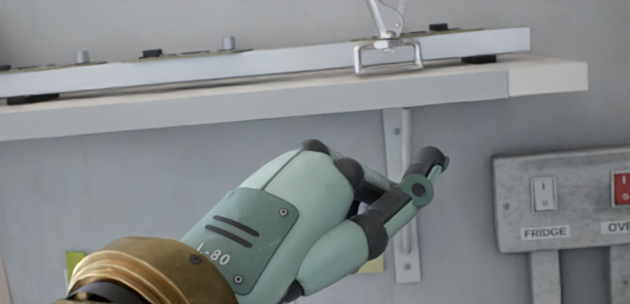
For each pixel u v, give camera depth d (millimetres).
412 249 769
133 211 780
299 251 309
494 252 770
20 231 788
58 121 545
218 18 750
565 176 734
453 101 531
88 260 285
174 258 274
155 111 541
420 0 739
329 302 784
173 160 771
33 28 759
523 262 770
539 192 735
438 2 739
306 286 313
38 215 785
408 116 599
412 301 780
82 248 787
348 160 333
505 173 736
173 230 781
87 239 786
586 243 742
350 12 743
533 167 734
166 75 631
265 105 537
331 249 315
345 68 747
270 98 536
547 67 526
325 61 624
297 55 624
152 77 631
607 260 758
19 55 763
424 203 342
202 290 270
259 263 300
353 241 321
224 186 772
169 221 780
